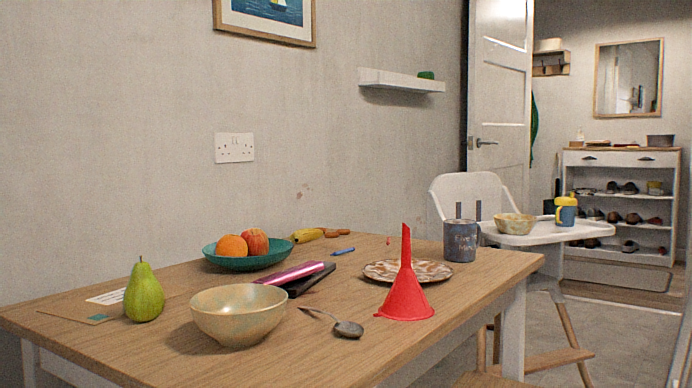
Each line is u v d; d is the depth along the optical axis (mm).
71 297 1030
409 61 2280
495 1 2752
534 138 4807
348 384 657
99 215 1186
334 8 1837
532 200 4894
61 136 1109
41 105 1074
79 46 1130
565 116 4652
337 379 671
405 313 882
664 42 4161
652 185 4168
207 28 1400
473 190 2023
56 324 882
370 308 942
